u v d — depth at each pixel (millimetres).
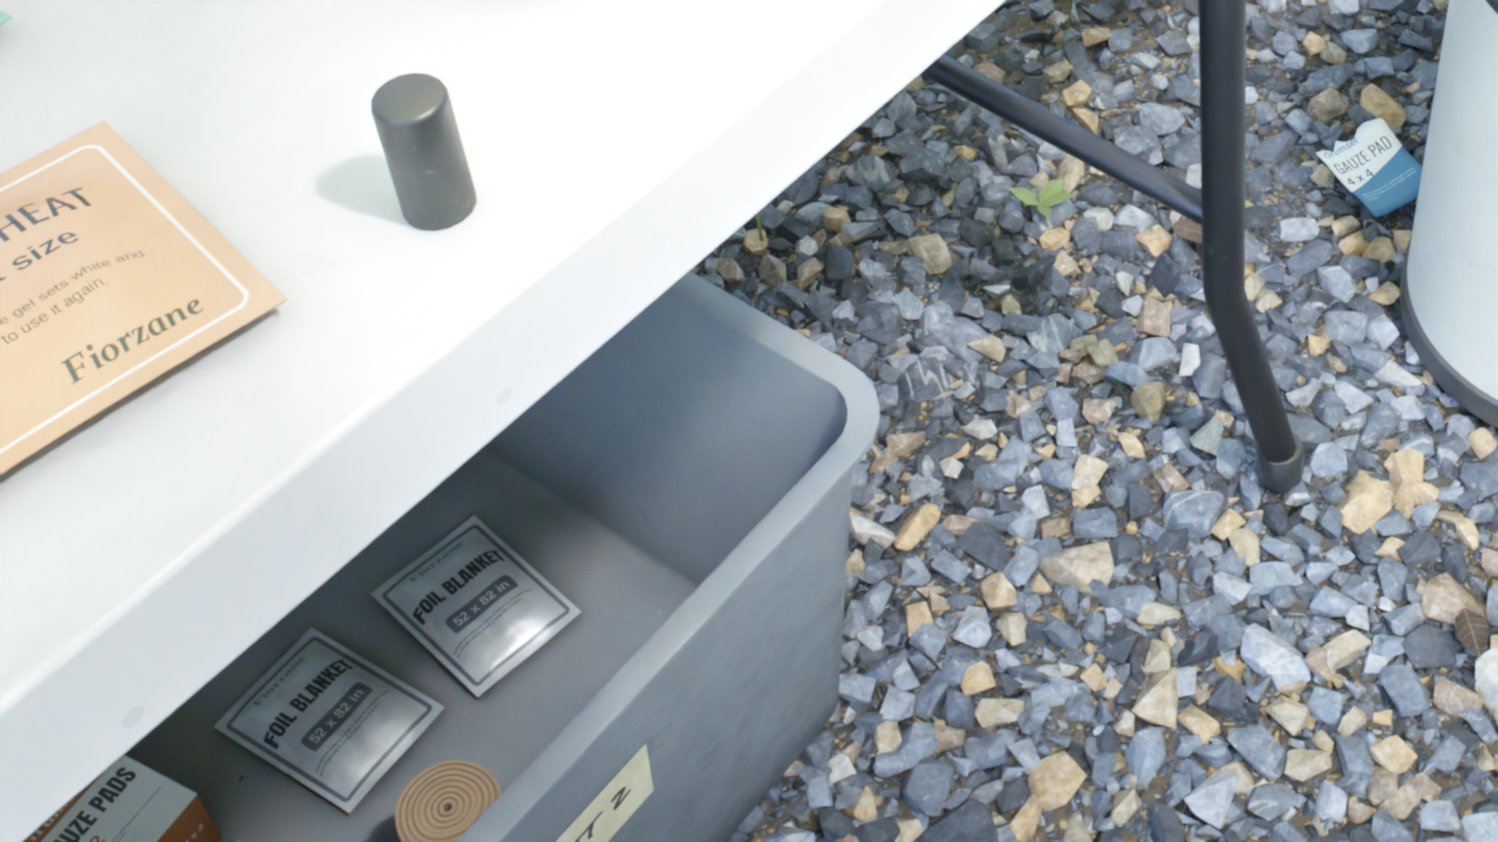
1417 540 1368
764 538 1033
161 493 492
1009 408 1437
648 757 1043
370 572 1310
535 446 1334
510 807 927
